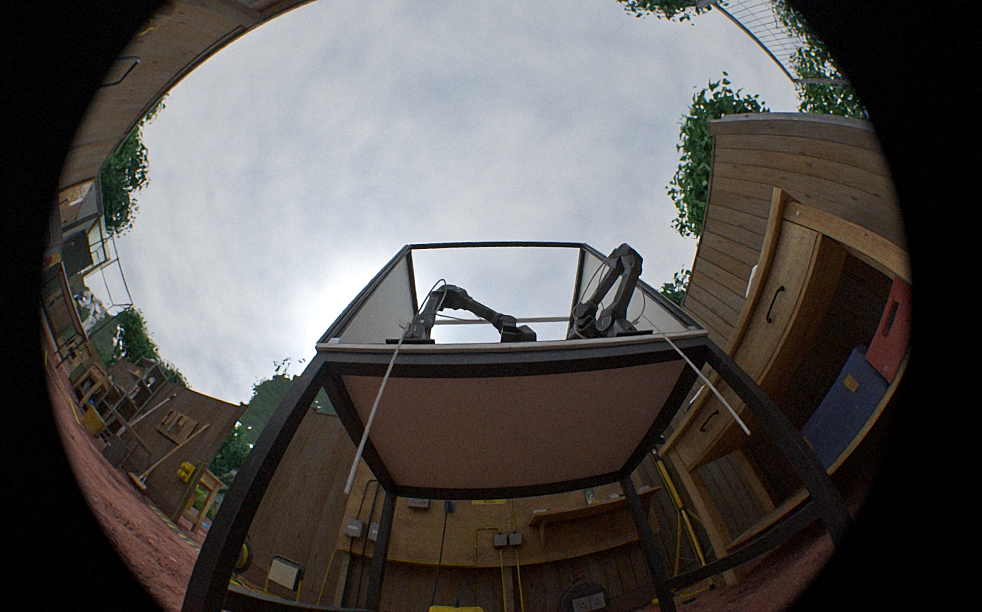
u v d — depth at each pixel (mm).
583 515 1299
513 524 1321
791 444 214
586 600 650
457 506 1462
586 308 868
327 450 1849
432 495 892
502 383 626
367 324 932
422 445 761
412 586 961
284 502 1312
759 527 328
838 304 389
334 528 1241
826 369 436
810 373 535
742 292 1070
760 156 742
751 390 364
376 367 545
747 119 734
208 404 2182
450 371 550
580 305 902
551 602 849
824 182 364
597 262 1359
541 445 770
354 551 1066
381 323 1085
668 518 1193
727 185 1075
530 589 950
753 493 683
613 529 1193
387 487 861
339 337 661
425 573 1057
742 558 194
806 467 153
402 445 764
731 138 918
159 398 1913
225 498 205
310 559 974
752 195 890
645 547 585
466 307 960
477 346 580
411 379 618
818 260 329
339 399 601
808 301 398
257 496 249
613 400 677
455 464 821
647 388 663
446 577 1040
